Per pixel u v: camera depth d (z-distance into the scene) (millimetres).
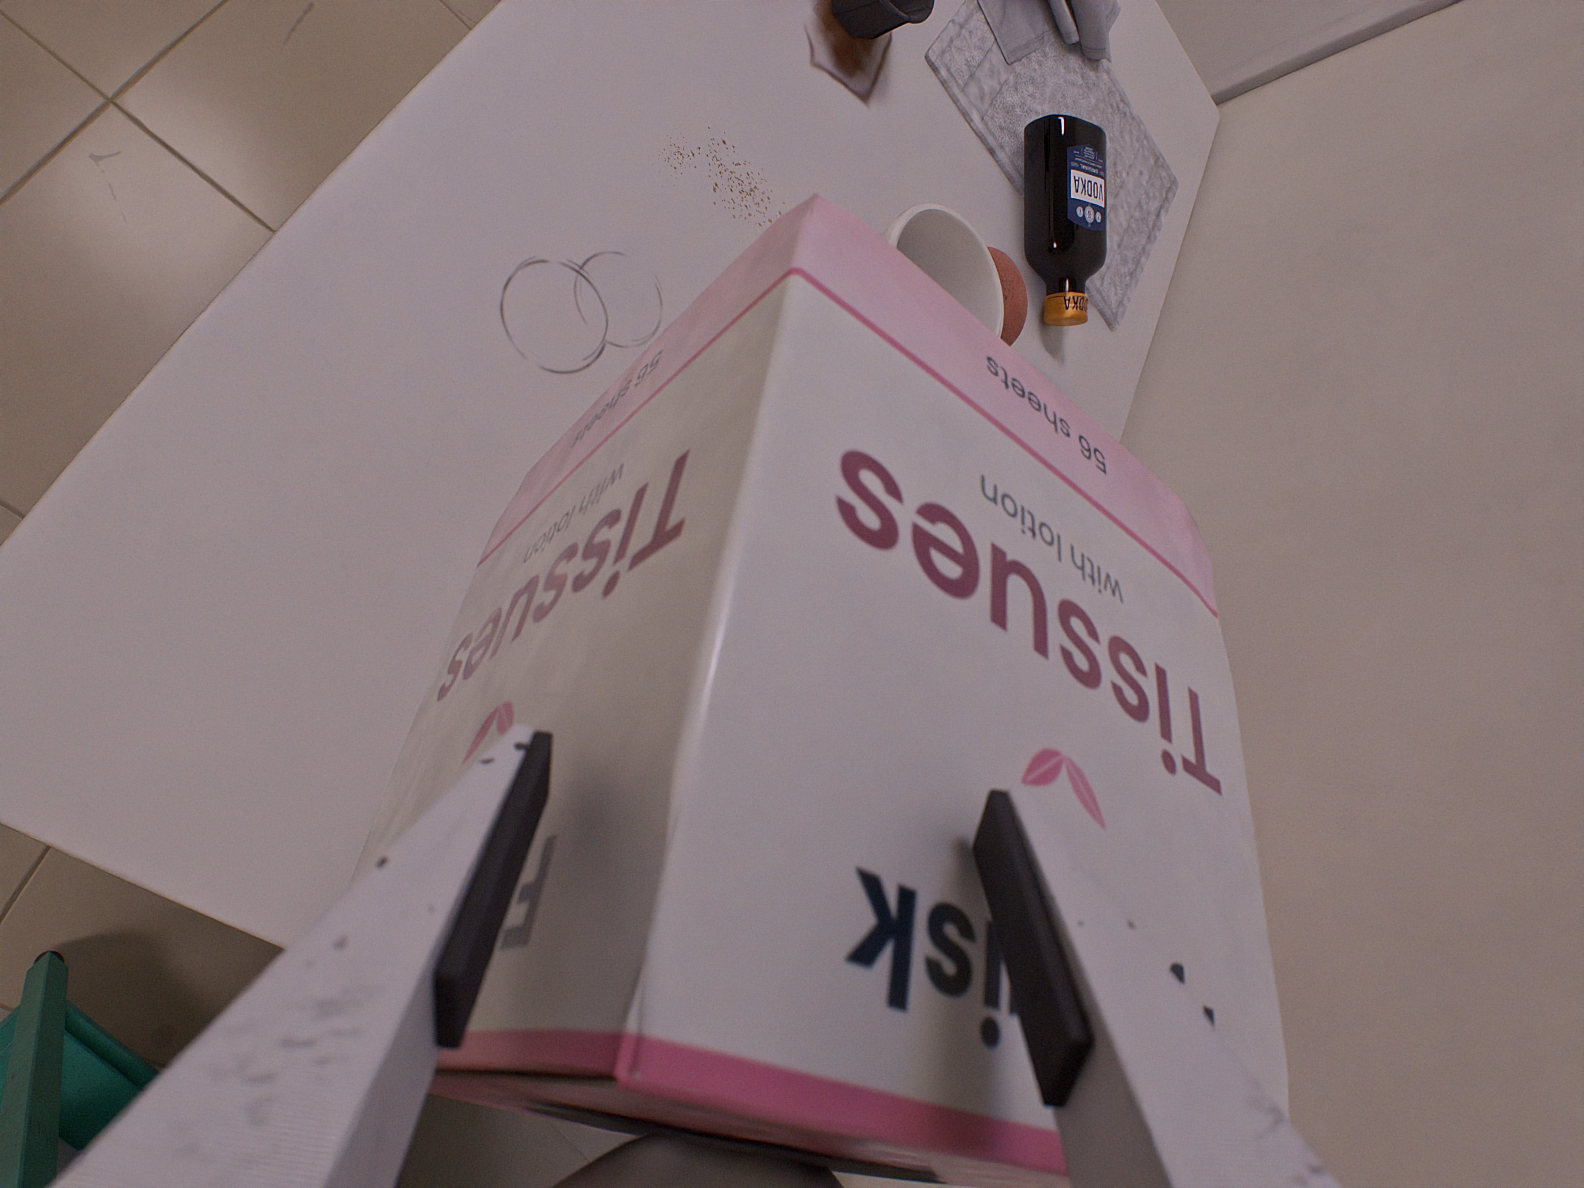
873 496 115
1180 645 157
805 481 108
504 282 393
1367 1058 371
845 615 103
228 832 311
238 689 317
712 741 85
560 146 415
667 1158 122
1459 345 545
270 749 322
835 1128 78
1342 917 412
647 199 443
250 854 315
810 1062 78
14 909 789
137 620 299
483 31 393
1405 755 434
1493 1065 339
